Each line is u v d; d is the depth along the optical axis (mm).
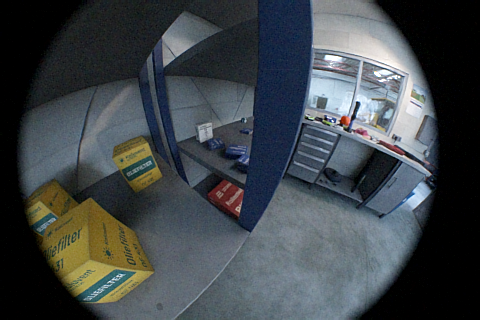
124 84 228
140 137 252
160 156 385
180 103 448
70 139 126
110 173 271
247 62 246
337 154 1164
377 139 590
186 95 455
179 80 393
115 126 256
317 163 1010
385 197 415
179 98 433
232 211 489
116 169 291
